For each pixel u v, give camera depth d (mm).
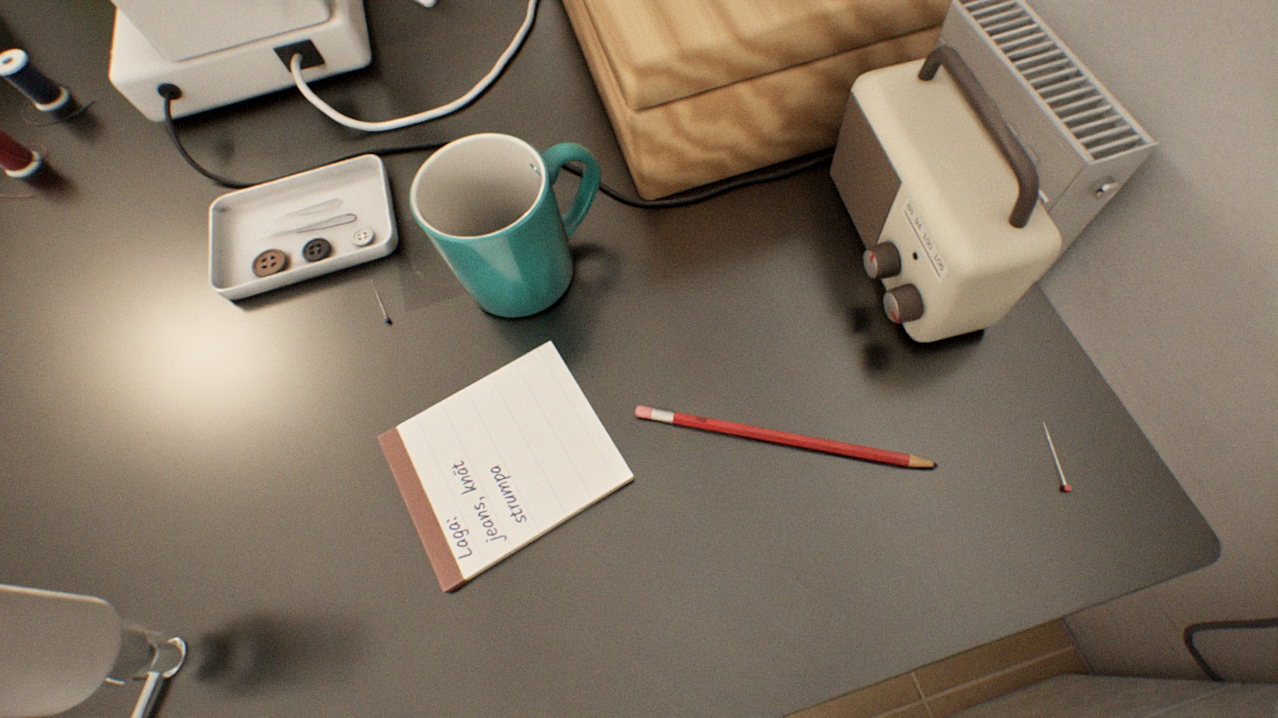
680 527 368
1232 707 552
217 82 526
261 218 494
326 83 560
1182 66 531
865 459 377
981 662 946
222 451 411
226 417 422
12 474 416
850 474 373
